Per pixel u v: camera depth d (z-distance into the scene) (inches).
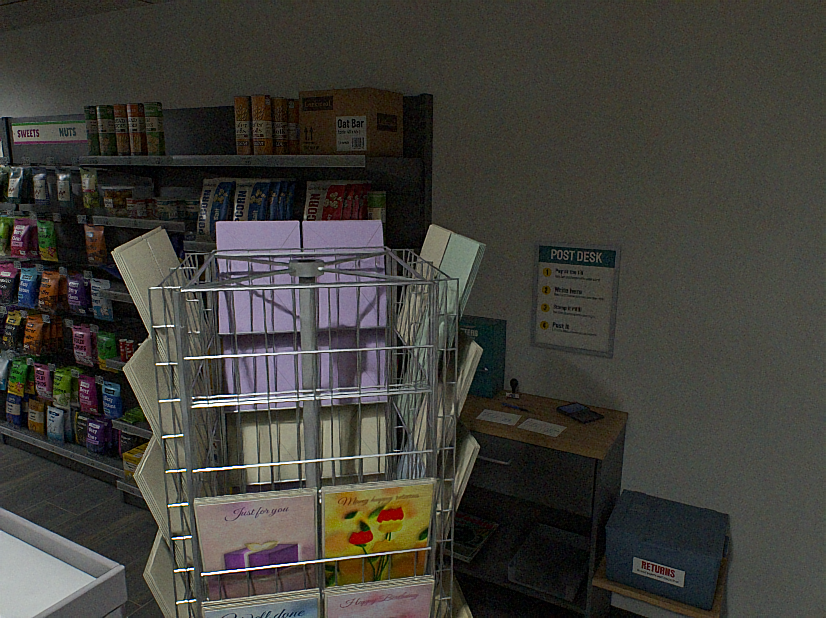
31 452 161.16
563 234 96.05
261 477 42.01
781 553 89.22
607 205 92.06
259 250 39.50
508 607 100.84
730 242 85.05
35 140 153.48
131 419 132.28
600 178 91.83
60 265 155.79
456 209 104.04
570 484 85.62
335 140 95.59
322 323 40.60
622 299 93.51
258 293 40.04
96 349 140.96
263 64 117.94
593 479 83.89
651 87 86.27
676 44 83.82
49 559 25.97
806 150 78.94
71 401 148.09
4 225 145.76
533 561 99.30
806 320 82.38
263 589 30.42
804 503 86.56
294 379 41.49
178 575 33.40
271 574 29.97
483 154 99.96
